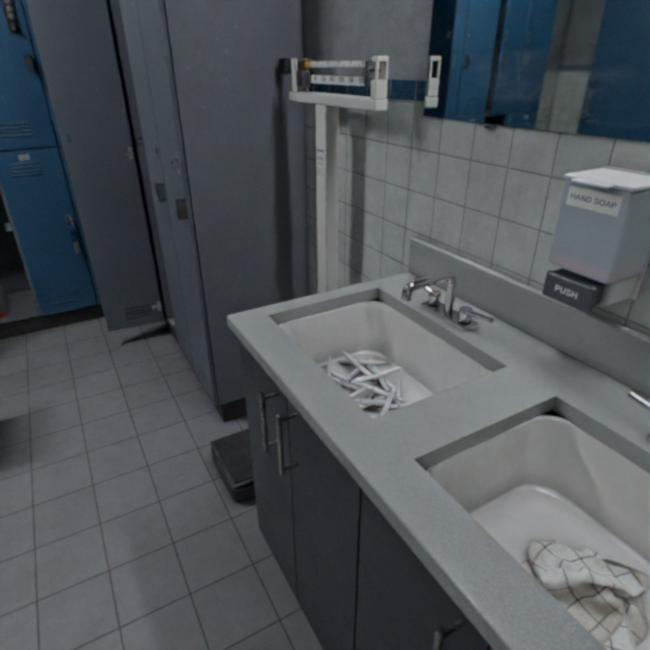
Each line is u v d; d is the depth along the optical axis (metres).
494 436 0.822
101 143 2.255
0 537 1.623
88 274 2.858
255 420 1.252
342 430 0.791
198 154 1.612
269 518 1.372
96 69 2.126
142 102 1.894
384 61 1.175
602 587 0.695
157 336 2.813
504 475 0.870
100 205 2.366
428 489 0.680
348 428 0.795
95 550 1.576
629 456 0.770
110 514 1.702
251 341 1.047
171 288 2.318
